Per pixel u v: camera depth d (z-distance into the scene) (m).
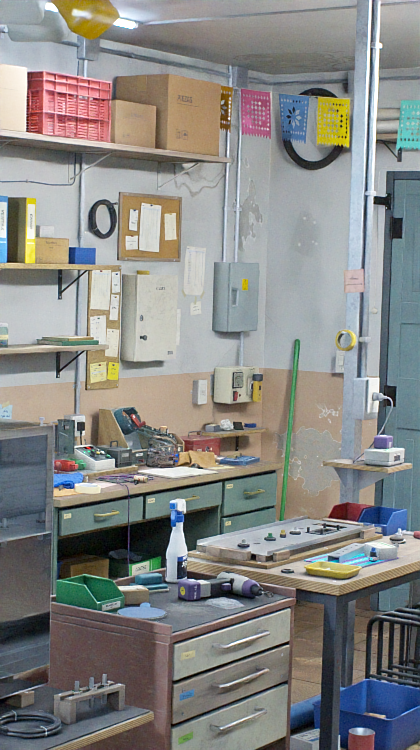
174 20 6.031
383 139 7.138
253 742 3.968
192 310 7.297
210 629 3.773
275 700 4.042
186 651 3.695
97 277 6.694
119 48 6.733
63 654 3.825
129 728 3.420
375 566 4.427
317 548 4.604
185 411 7.313
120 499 6.196
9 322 6.271
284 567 4.374
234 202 7.535
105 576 6.491
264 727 4.007
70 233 6.546
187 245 7.240
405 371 7.401
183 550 4.224
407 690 4.955
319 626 7.190
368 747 4.505
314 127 7.612
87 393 6.708
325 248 7.605
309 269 7.663
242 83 7.440
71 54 6.476
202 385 7.344
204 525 6.674
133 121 6.396
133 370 6.964
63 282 6.529
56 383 6.535
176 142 6.613
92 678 3.439
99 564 6.458
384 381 7.449
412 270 7.357
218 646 3.771
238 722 3.829
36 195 6.355
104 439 6.701
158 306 6.941
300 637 6.967
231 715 3.875
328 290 7.606
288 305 7.741
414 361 7.371
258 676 3.893
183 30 6.315
